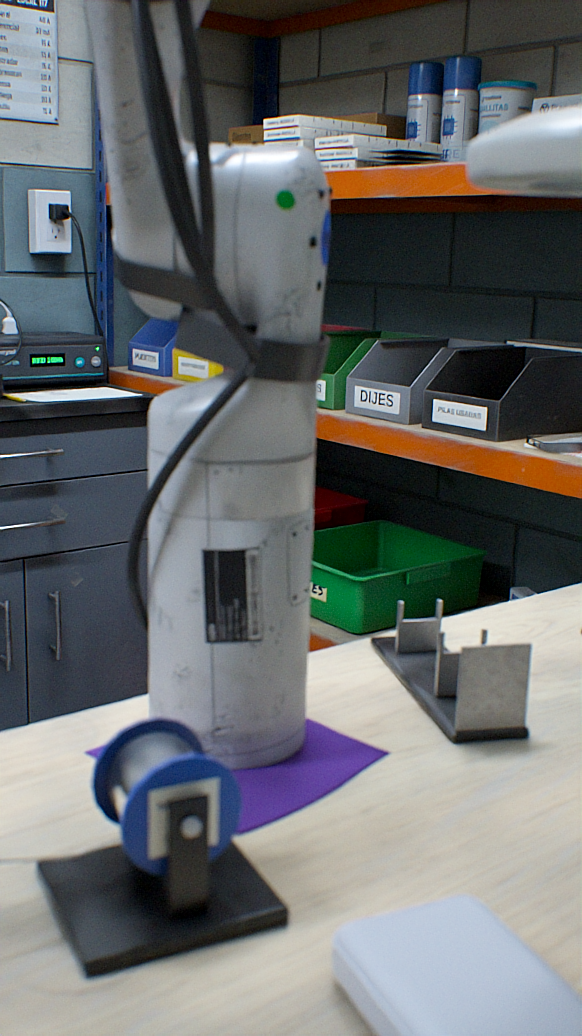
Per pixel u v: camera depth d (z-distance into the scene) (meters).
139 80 0.495
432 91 1.867
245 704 0.596
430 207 2.021
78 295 2.217
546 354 1.653
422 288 2.081
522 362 1.684
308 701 0.701
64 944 0.450
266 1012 0.414
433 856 0.524
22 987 0.423
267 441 0.565
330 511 2.079
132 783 0.457
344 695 0.712
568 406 1.553
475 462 1.465
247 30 2.290
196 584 0.581
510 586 1.997
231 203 0.535
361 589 1.749
